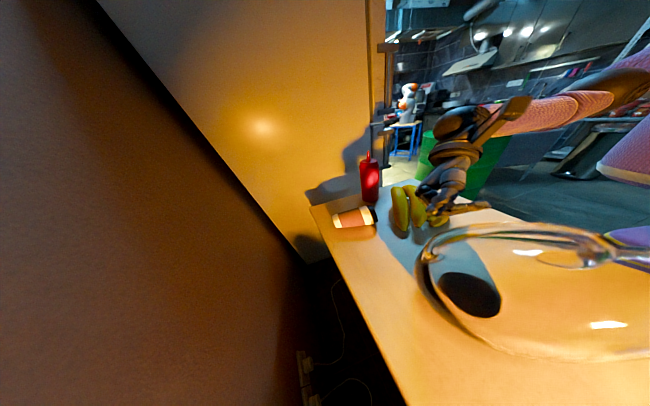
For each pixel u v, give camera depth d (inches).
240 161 22.44
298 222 34.07
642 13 51.85
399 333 8.18
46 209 6.02
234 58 16.02
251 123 19.99
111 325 6.22
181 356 7.94
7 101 6.36
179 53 14.72
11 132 6.09
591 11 58.66
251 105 18.84
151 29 13.44
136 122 12.24
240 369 10.81
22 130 6.38
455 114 9.08
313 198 31.13
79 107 8.83
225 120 18.96
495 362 6.85
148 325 7.28
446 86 123.23
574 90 10.99
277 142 22.41
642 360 6.33
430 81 132.23
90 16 12.83
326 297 39.44
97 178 8.07
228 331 11.33
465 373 6.71
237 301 13.65
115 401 5.50
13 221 5.24
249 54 16.17
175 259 10.04
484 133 7.59
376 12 17.21
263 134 21.20
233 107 18.43
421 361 7.20
